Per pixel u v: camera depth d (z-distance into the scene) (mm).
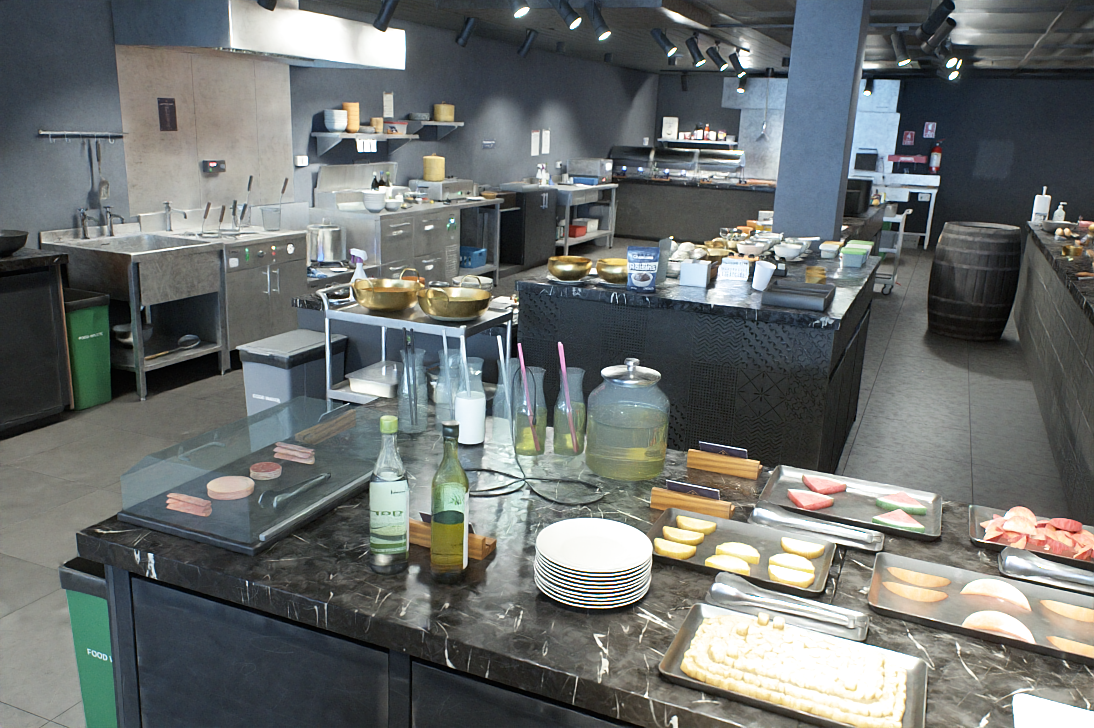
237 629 1643
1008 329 8319
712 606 1497
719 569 1624
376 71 8052
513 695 1426
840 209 5462
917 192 14206
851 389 4802
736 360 3671
